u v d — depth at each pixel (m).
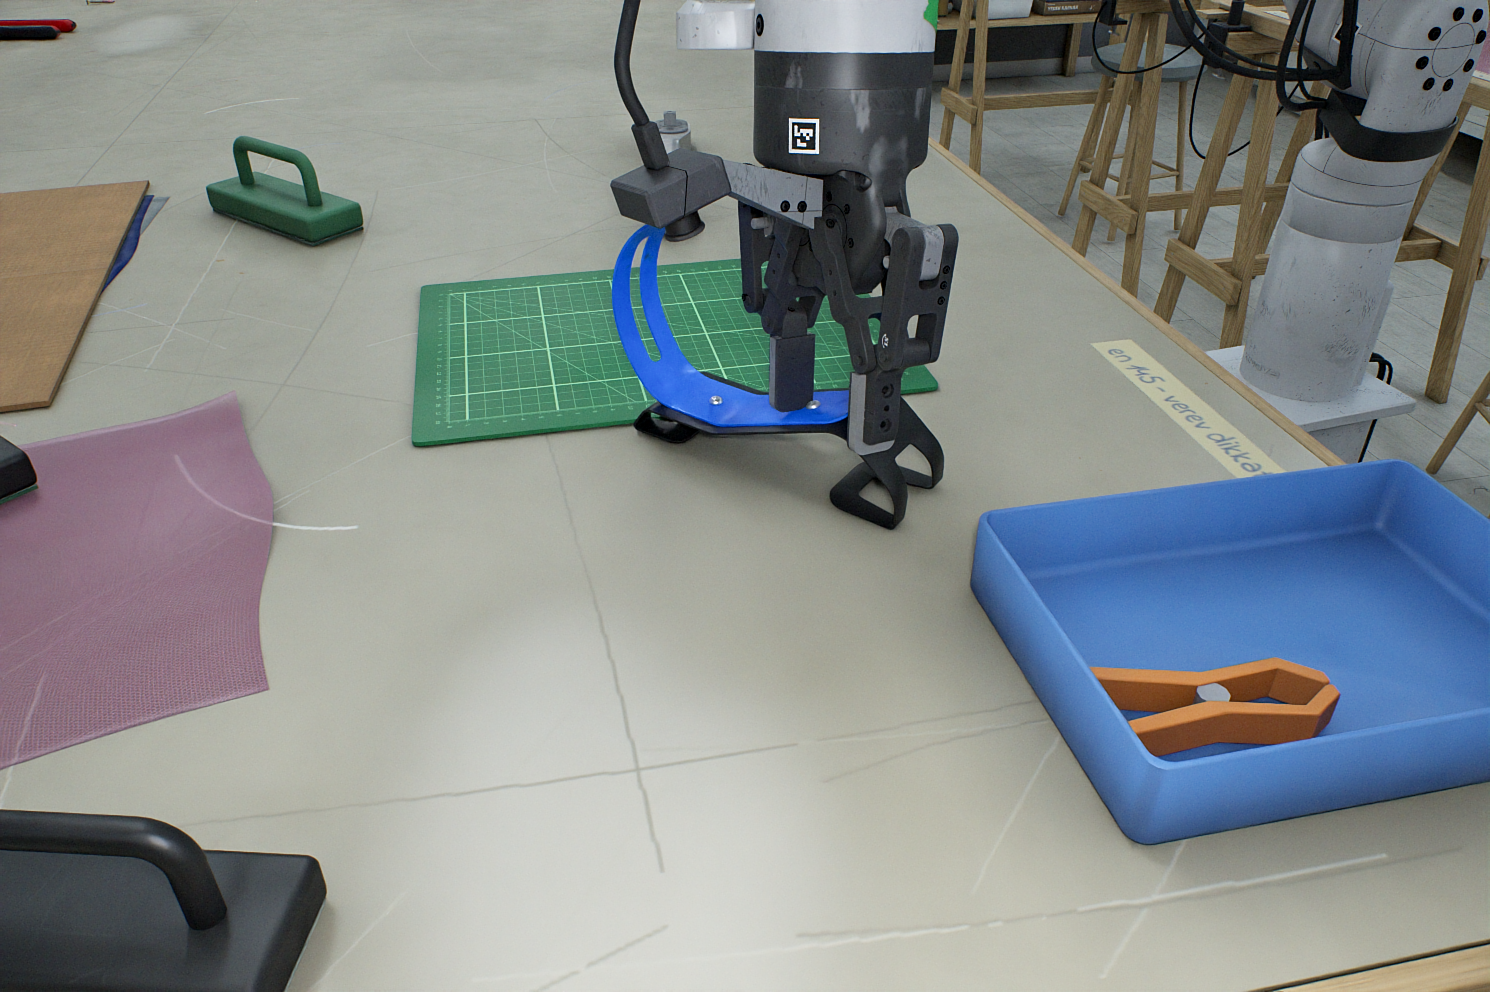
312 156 1.042
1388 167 0.837
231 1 1.723
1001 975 0.337
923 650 0.460
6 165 1.023
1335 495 0.510
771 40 0.444
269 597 0.491
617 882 0.365
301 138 1.092
